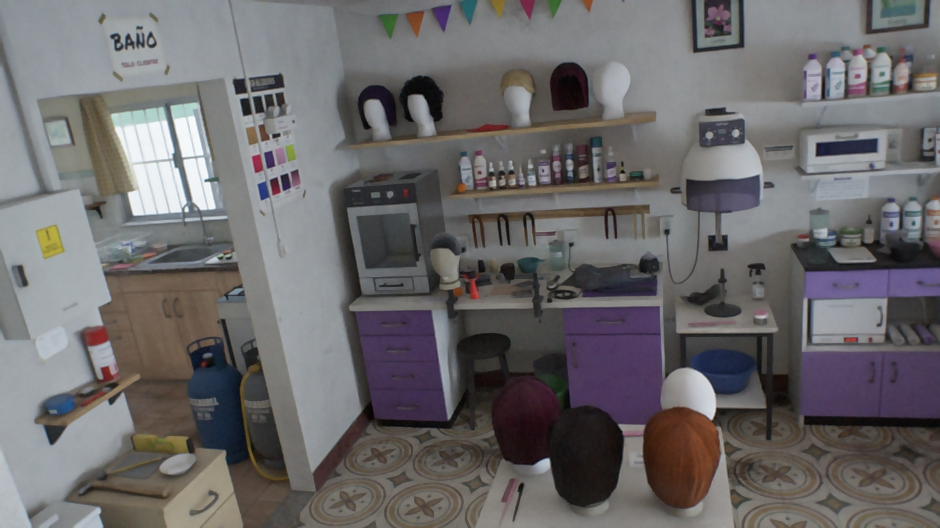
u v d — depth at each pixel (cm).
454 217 399.9
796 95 330.8
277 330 318.2
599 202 374.2
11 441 186.3
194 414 370.7
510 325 408.4
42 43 199.6
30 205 183.5
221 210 511.5
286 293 324.6
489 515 192.1
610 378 344.9
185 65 260.4
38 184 197.3
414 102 360.2
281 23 327.1
